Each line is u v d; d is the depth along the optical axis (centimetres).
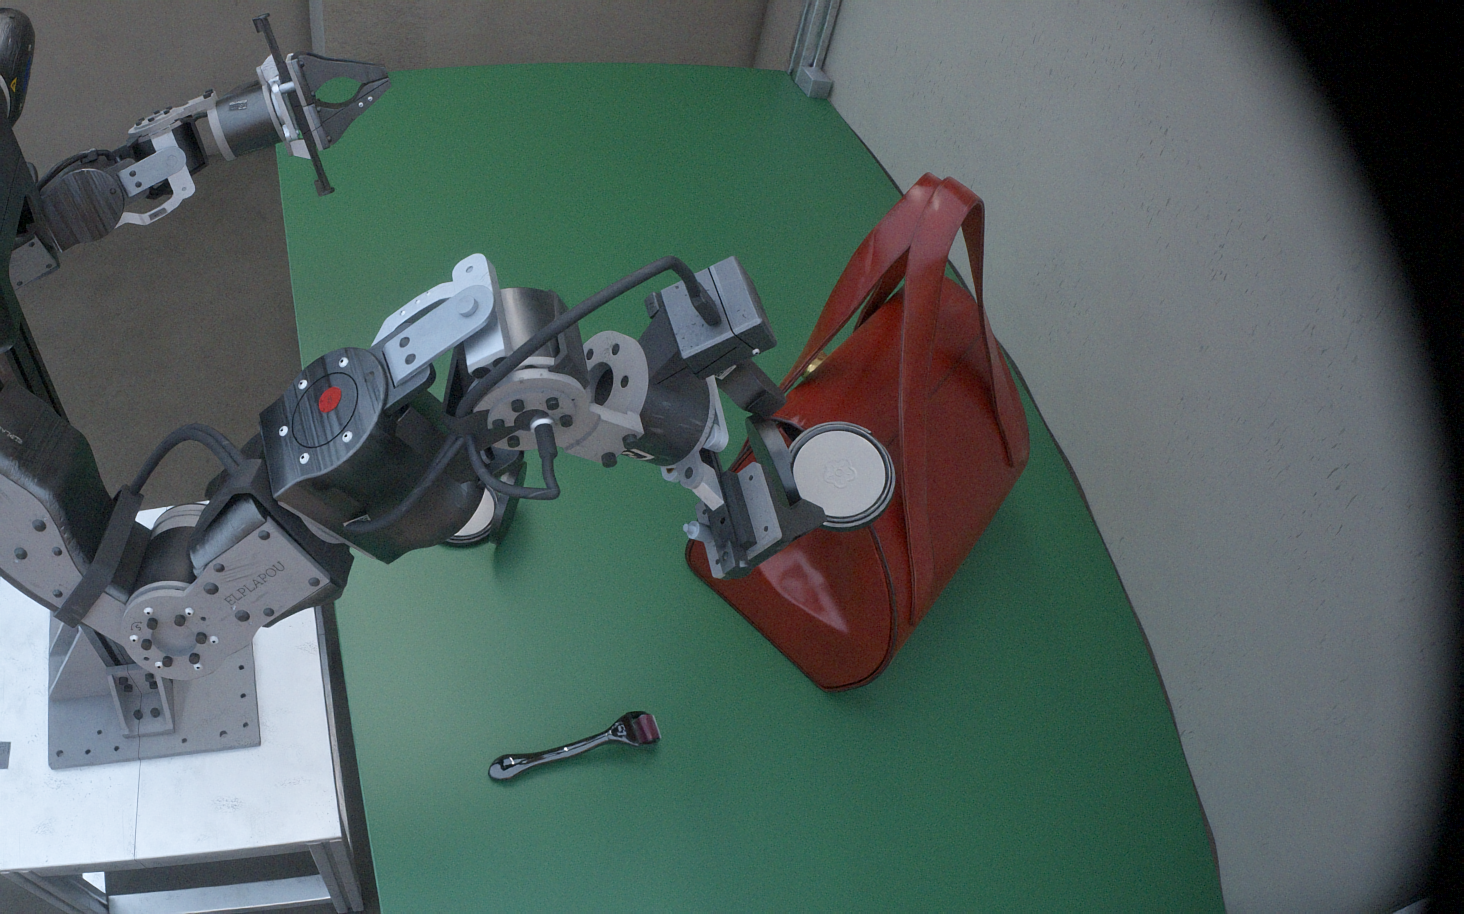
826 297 99.2
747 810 73.1
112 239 213.2
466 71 118.9
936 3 87.4
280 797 104.5
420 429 43.0
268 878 147.0
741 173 109.4
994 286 95.8
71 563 46.5
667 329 42.0
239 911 133.4
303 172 107.8
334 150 109.9
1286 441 54.8
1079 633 80.0
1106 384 80.2
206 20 190.8
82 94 201.6
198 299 202.5
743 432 89.9
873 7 100.3
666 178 108.0
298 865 148.0
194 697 108.6
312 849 106.0
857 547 67.4
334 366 43.6
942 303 71.2
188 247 210.7
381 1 140.1
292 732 107.9
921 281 56.5
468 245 101.3
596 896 70.3
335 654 164.2
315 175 107.5
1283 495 56.5
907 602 67.7
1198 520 69.1
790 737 75.8
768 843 71.9
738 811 73.1
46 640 112.9
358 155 109.3
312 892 132.5
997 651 79.2
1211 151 54.1
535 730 76.4
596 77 119.0
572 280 98.9
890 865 70.6
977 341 71.3
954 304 71.4
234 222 214.4
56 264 75.4
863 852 71.2
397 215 103.7
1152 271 68.1
